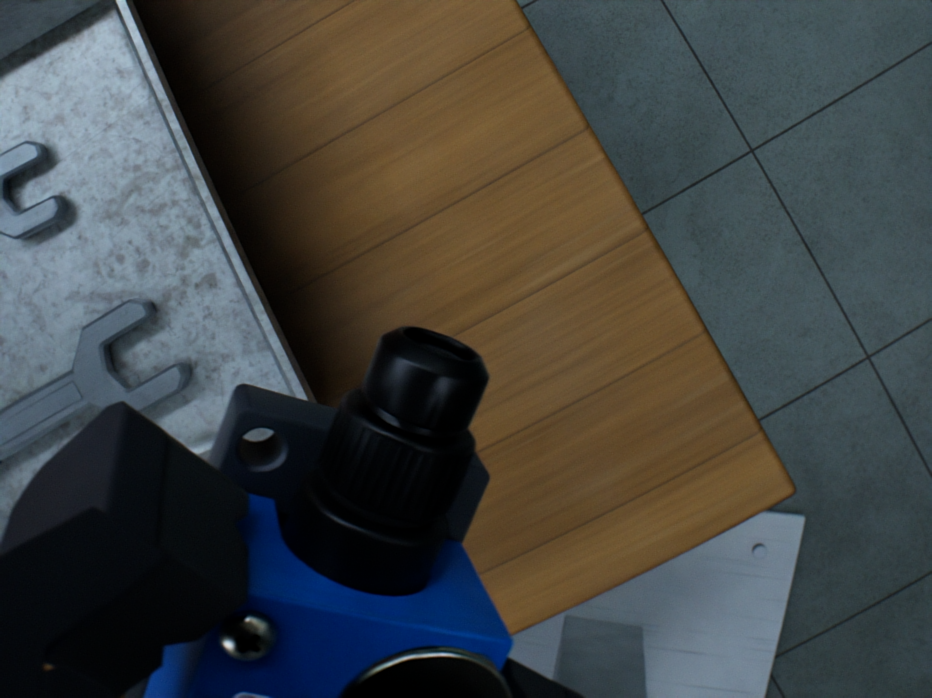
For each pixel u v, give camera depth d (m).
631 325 0.413
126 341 0.442
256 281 0.399
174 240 0.443
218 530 0.082
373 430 0.090
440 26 0.437
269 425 0.101
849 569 1.183
